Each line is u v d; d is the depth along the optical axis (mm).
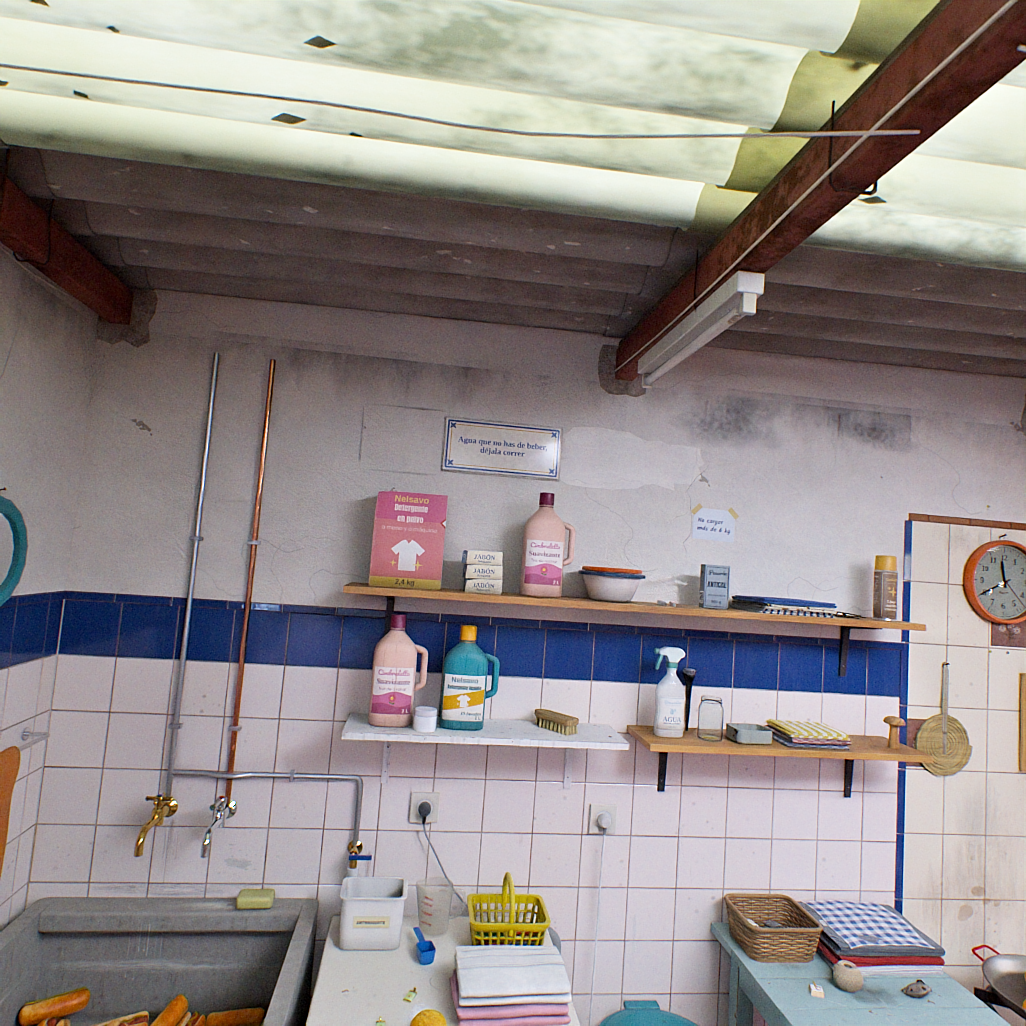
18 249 1499
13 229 1418
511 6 978
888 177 1288
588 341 2183
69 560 1932
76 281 1677
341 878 1973
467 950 1622
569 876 2062
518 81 1050
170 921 1824
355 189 1476
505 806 2050
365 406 2074
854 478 2276
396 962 1695
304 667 1999
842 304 1853
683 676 2151
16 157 1401
